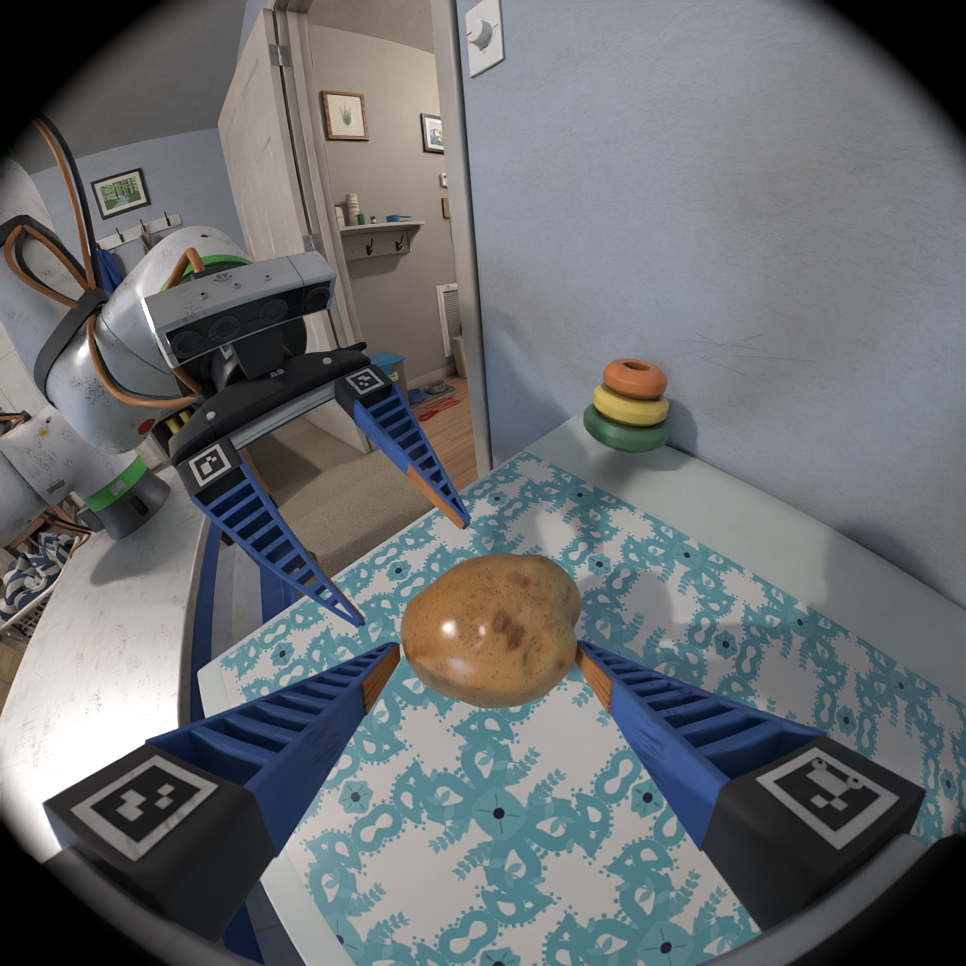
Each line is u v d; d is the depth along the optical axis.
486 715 0.159
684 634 0.184
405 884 0.082
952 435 0.106
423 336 2.002
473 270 0.452
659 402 0.263
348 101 0.796
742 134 0.124
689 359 0.305
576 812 0.110
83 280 0.089
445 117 0.283
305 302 0.118
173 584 0.249
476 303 0.493
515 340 0.492
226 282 0.086
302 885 0.073
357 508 1.218
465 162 0.325
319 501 1.268
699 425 0.337
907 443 0.147
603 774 0.125
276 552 0.113
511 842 0.101
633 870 0.080
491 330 0.518
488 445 0.709
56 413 0.188
